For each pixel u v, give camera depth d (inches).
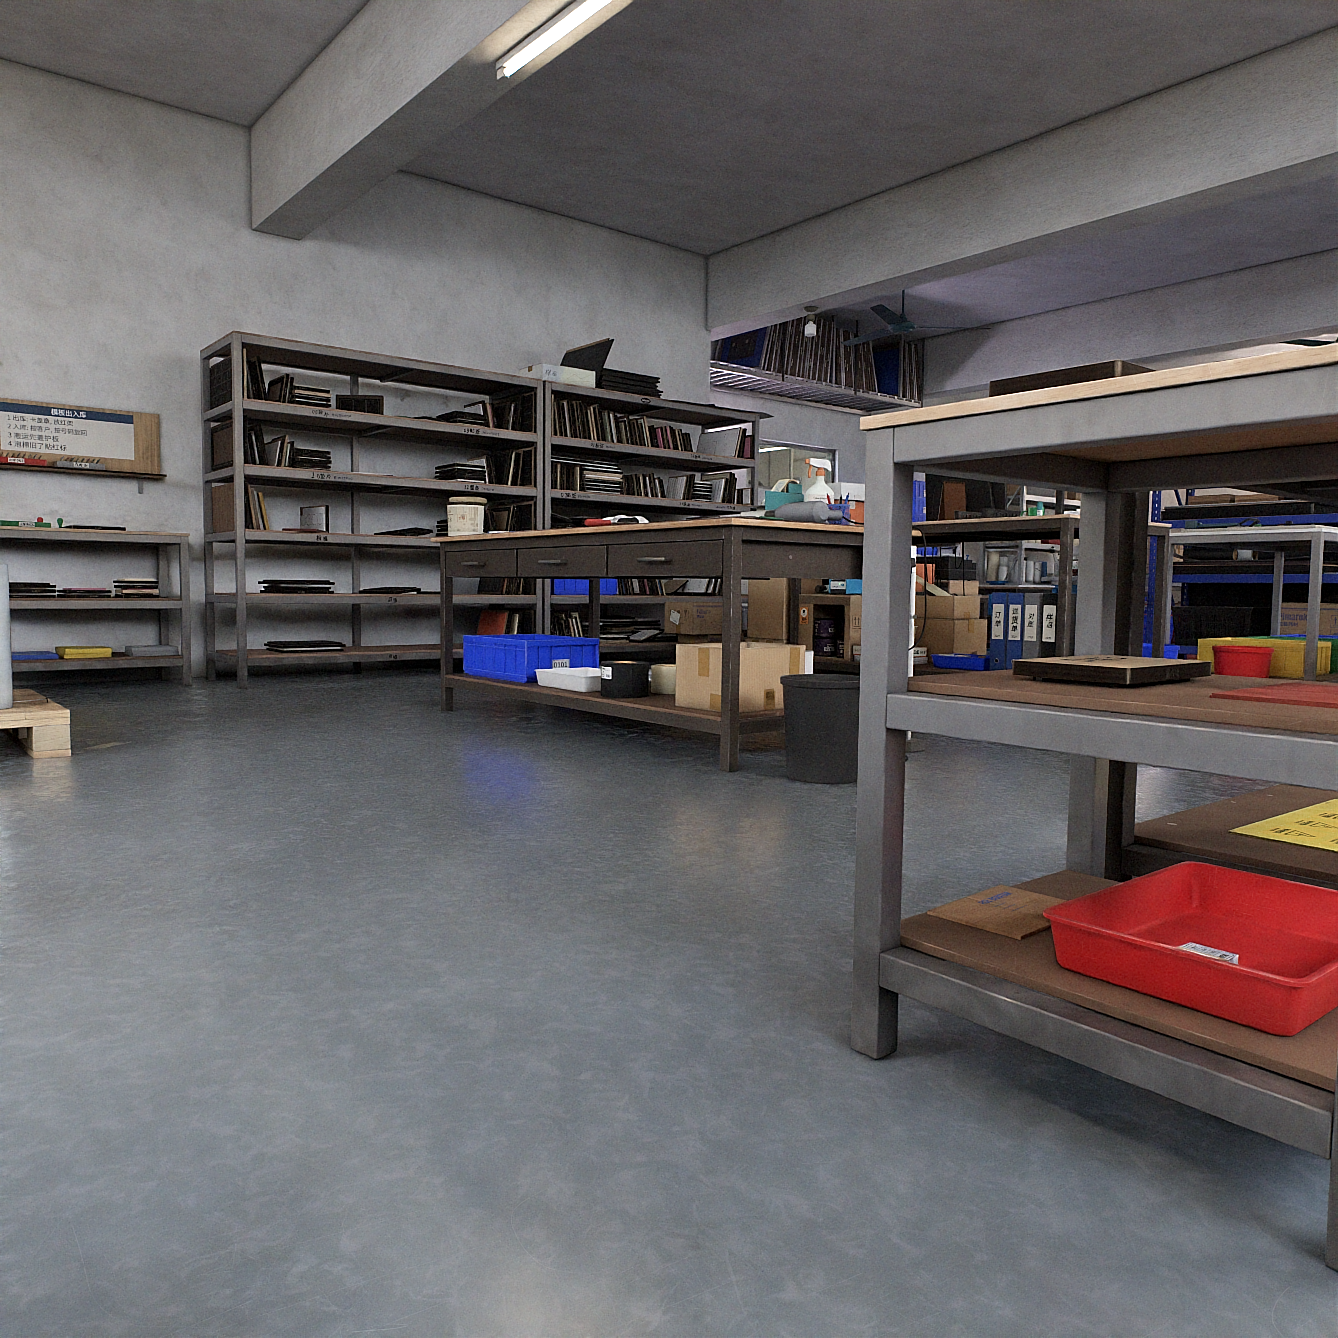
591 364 266.78
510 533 154.57
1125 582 59.50
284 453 217.36
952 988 43.67
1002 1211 35.71
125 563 222.86
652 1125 41.16
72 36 194.80
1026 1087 44.67
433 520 267.42
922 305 371.70
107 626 221.44
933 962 45.55
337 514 251.43
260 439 212.79
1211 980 38.57
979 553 476.38
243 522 207.37
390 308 256.57
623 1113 42.07
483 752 132.84
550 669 159.82
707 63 202.12
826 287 282.17
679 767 123.40
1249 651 191.16
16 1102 42.39
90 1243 33.42
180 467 228.55
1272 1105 34.00
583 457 264.75
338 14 186.24
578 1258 32.95
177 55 201.38
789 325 371.73
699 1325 30.02
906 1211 35.65
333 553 251.41
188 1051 47.18
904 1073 45.84
